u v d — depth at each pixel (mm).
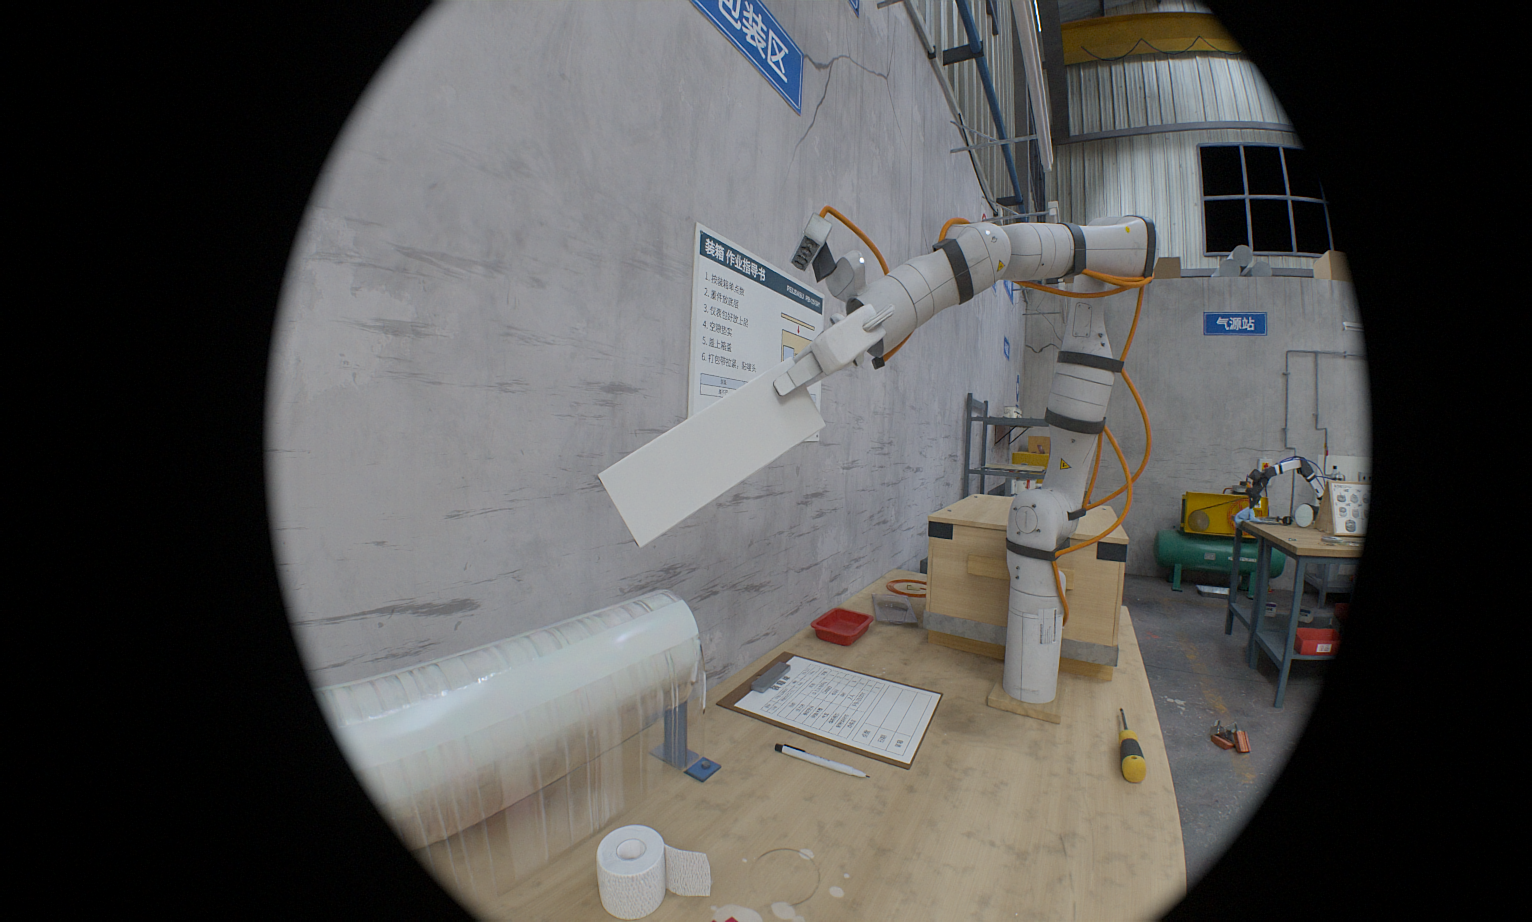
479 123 458
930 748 686
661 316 707
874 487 1482
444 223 439
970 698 829
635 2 617
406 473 423
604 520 634
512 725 369
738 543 893
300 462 339
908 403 1741
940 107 2007
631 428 668
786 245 994
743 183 860
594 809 524
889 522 1614
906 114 1620
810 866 472
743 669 906
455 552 466
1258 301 4235
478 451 486
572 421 587
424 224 422
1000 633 945
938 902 427
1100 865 456
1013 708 780
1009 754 669
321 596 352
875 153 1388
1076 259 630
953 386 2343
